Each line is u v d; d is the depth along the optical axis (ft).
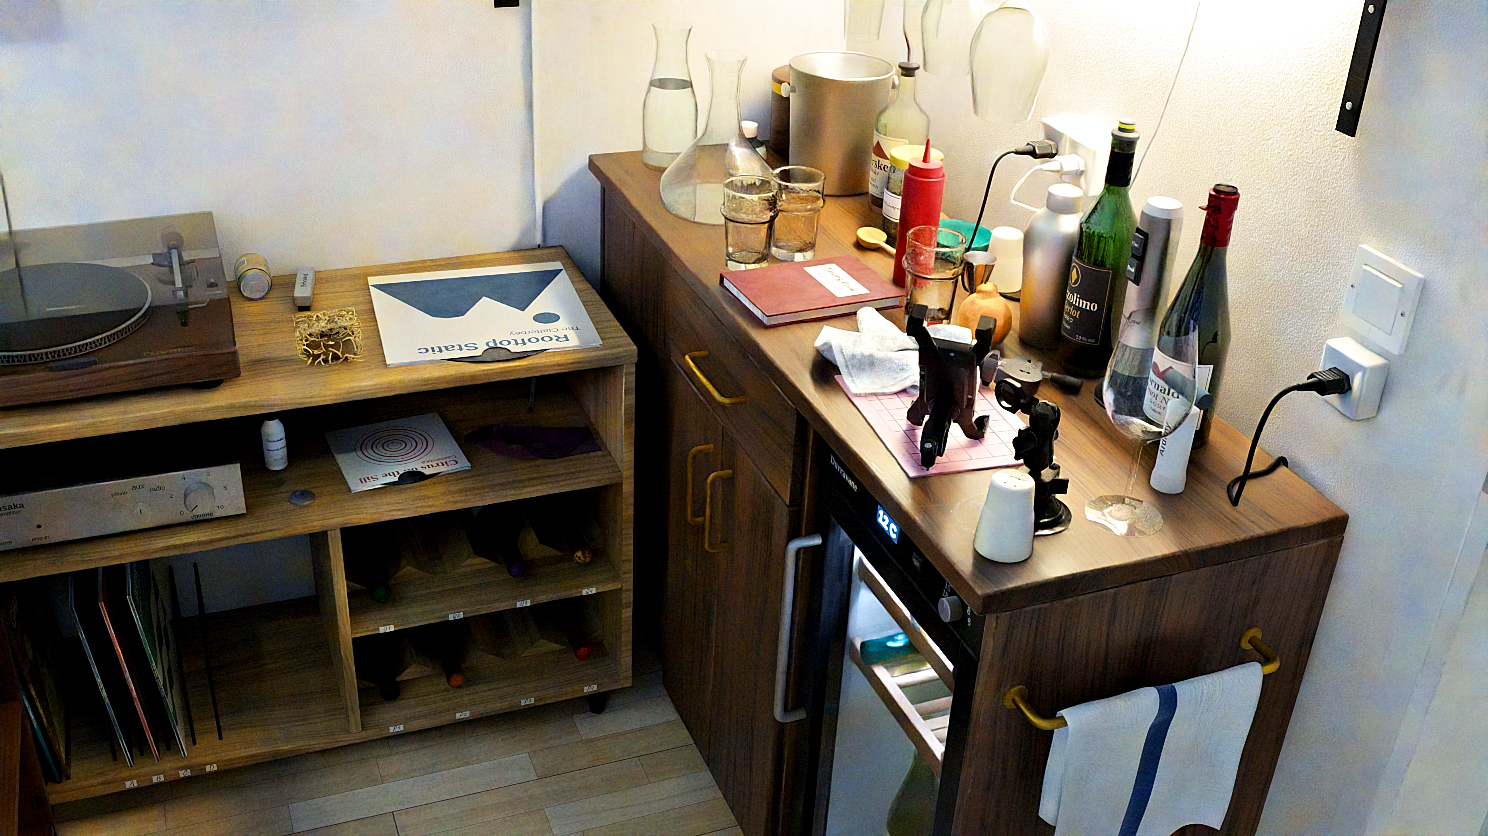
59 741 7.189
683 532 7.422
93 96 7.020
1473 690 4.952
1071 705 5.008
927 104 7.637
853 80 7.319
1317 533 5.084
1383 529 5.046
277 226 7.669
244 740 7.559
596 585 7.826
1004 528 4.690
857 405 5.623
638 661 8.784
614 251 8.127
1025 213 6.912
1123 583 4.815
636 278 7.810
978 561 4.746
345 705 7.656
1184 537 4.929
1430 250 4.679
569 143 8.072
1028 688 4.880
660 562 8.143
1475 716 5.039
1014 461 5.304
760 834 6.961
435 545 8.077
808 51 8.355
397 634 8.293
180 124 7.239
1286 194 5.264
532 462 7.571
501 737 8.132
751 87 8.327
